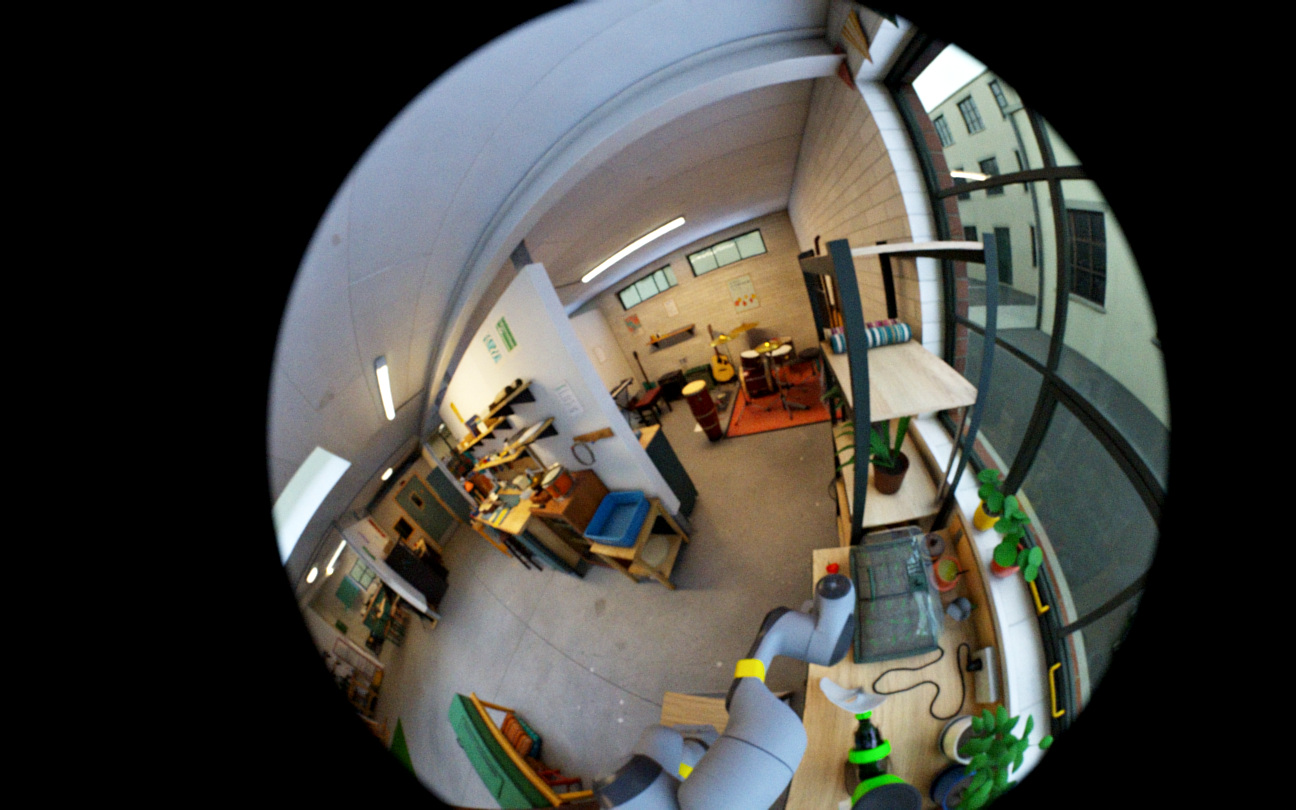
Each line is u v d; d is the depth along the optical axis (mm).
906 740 194
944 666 298
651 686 1095
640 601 1687
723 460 2777
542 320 1047
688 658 1226
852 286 332
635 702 1004
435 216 268
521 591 2061
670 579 1789
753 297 3652
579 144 407
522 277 893
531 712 872
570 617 1678
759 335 4050
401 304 446
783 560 1611
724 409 3652
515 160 326
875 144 330
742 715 190
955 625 343
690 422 3798
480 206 415
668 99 285
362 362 378
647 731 289
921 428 811
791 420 2892
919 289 565
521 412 1563
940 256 356
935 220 392
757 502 2133
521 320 1061
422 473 3661
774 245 3052
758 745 137
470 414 1825
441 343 1127
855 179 587
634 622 1540
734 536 1934
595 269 2298
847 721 312
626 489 1825
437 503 3964
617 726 852
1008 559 247
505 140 214
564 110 232
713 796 76
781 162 1111
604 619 1610
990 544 380
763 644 337
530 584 2125
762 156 989
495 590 2157
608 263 2252
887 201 484
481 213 455
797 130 680
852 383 452
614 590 1835
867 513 740
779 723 166
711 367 4460
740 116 536
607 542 1473
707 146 768
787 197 2049
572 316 4395
